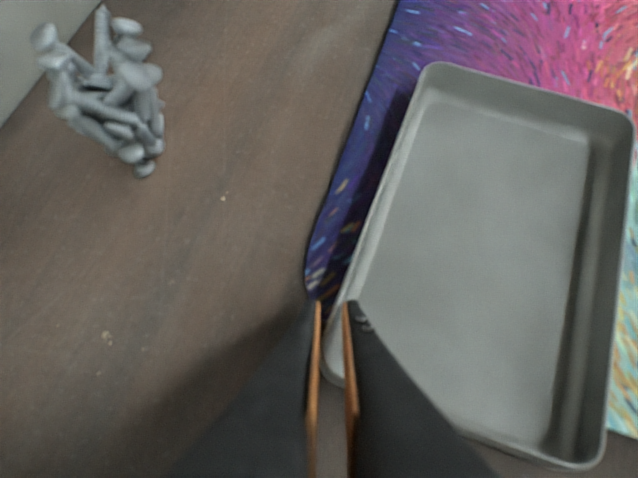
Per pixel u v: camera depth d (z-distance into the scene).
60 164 0.177
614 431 0.137
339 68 0.198
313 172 0.176
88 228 0.165
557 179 0.169
